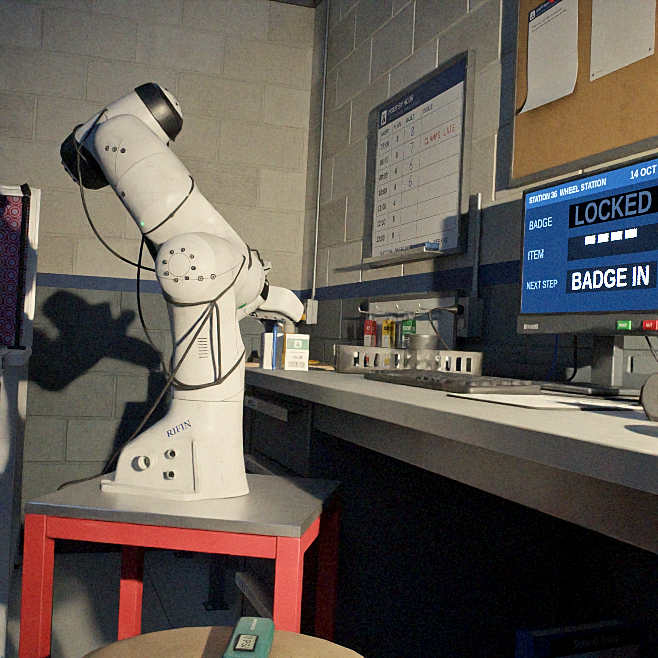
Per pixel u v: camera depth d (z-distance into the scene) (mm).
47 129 3723
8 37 3670
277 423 1826
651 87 1727
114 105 1409
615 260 1558
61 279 3741
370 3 3386
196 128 3936
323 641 946
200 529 1111
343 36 3683
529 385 1373
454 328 2493
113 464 3816
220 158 3972
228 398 1269
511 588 1750
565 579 1957
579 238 1667
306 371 2009
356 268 3378
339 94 3693
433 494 1693
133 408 3841
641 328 1483
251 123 4024
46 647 1159
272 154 4053
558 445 776
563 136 2019
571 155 1984
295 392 1572
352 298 3404
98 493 1236
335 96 3744
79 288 3766
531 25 2176
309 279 3963
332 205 3703
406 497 1674
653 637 1668
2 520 2417
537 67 2139
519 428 840
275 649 913
